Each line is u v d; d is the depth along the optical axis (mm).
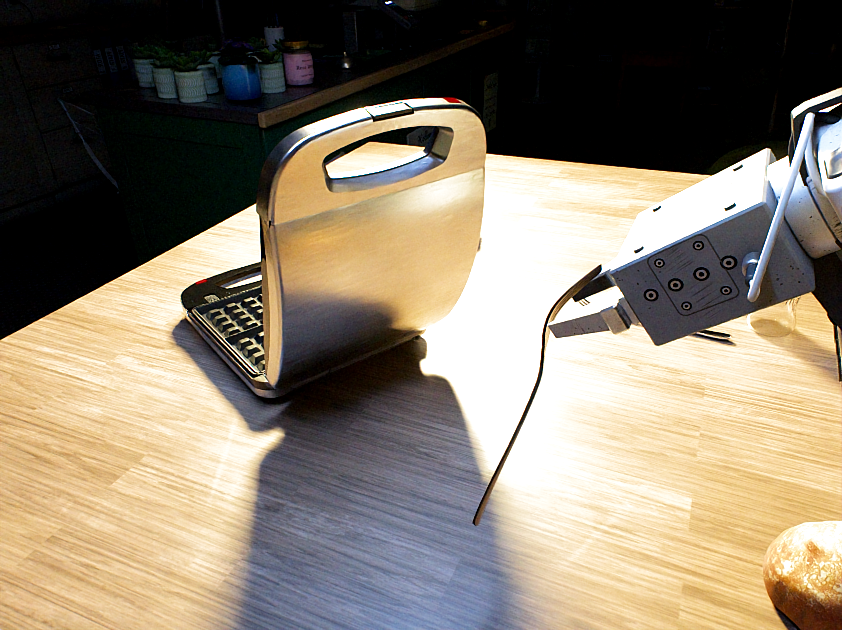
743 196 355
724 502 563
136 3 4415
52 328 840
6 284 2963
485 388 709
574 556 517
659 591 489
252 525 551
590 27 6611
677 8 6625
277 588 498
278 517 558
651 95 6030
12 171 3500
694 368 734
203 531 547
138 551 531
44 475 610
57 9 3942
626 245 410
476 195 628
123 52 4036
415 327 721
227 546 533
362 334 650
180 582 505
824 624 436
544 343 451
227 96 1895
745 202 345
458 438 640
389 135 2506
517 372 734
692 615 472
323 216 530
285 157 481
